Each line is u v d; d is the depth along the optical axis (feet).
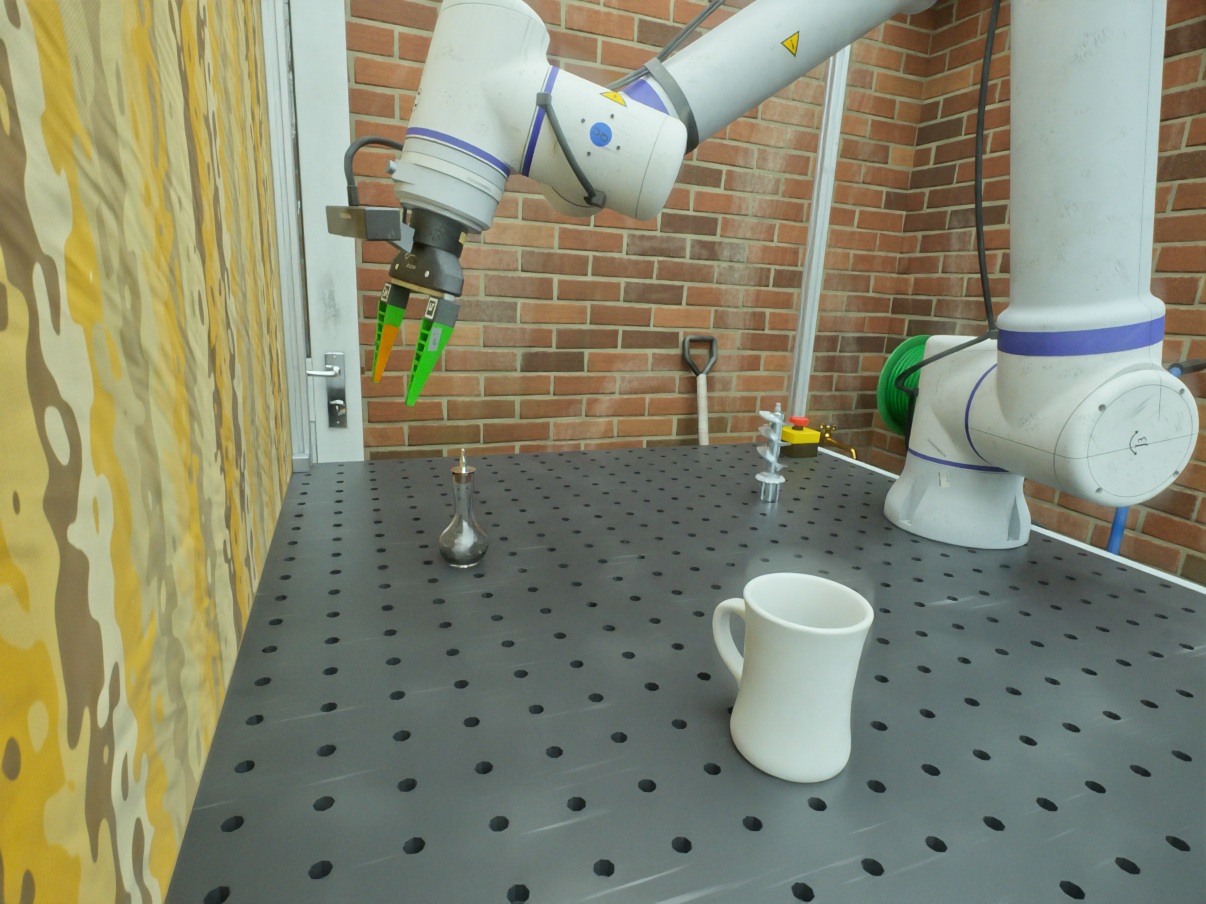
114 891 0.911
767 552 2.791
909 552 2.874
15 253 0.719
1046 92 2.159
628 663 1.908
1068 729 1.740
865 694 1.816
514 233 6.241
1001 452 2.650
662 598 2.323
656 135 1.955
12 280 0.710
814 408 8.083
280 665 1.811
